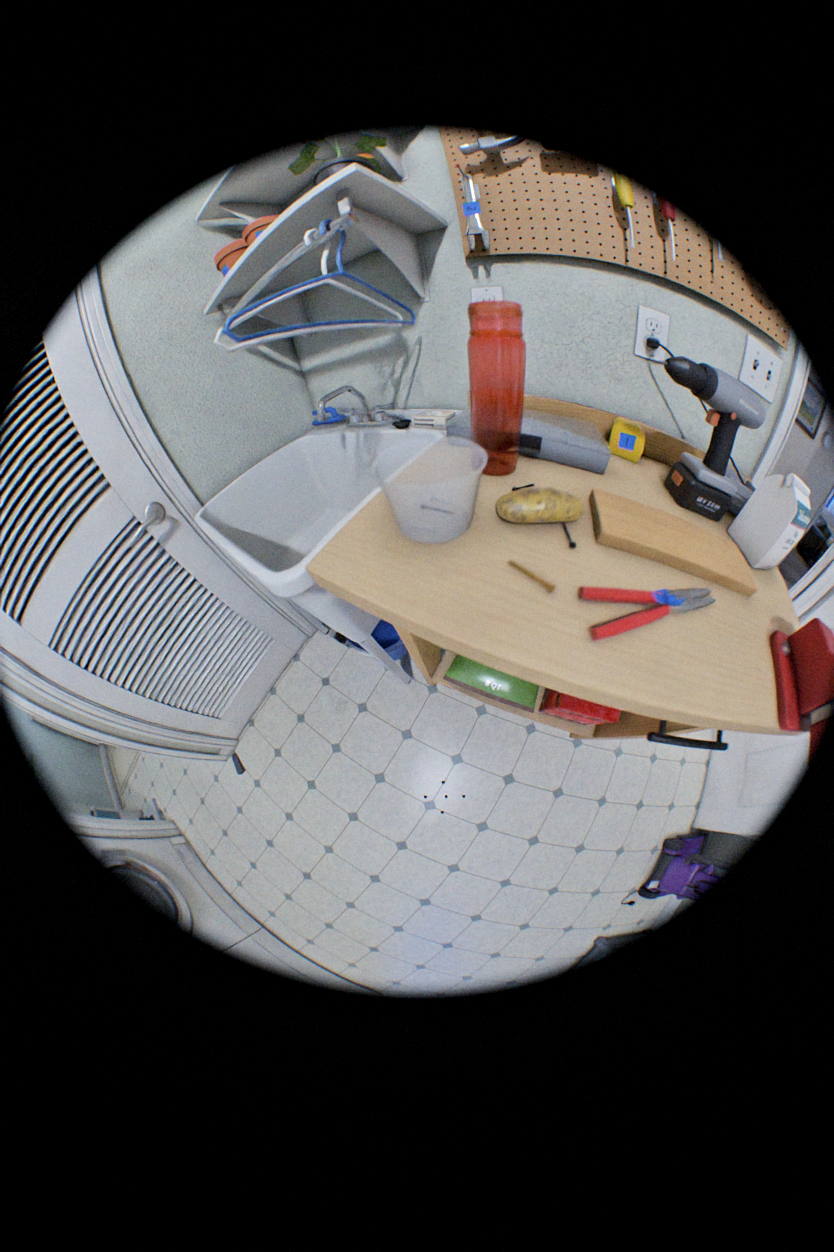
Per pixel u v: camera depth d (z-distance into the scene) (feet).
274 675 3.067
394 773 2.204
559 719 1.897
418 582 0.655
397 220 0.392
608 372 0.910
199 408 1.244
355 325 0.877
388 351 1.526
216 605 2.055
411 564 0.702
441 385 1.622
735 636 0.296
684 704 0.275
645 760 1.515
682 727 0.651
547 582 0.572
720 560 0.427
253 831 1.382
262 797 1.832
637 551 0.581
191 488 1.487
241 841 1.185
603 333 0.727
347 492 2.627
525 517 0.695
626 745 1.786
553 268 0.528
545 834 1.313
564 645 0.473
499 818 1.623
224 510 1.757
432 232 0.538
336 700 2.934
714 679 0.266
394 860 1.326
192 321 0.691
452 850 1.393
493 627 0.537
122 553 0.984
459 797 1.908
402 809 1.857
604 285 0.456
